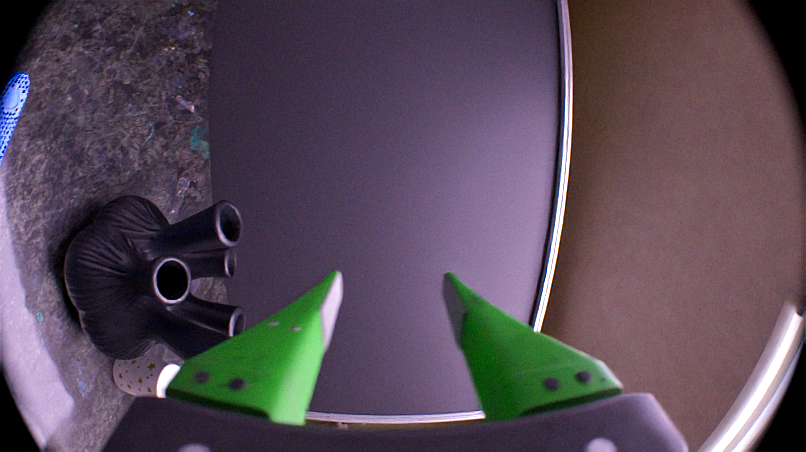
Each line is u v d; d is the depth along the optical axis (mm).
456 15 536
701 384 691
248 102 573
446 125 604
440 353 759
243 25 521
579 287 1798
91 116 248
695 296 840
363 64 564
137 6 264
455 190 642
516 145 618
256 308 708
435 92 584
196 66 490
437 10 533
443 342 749
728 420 438
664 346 982
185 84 467
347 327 728
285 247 666
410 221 658
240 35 528
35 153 155
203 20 466
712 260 761
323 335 108
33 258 161
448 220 660
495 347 81
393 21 538
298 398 73
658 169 1089
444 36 550
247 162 610
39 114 147
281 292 697
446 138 612
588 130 1666
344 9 526
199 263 350
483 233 671
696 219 860
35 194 164
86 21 172
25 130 129
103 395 246
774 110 349
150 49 338
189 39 440
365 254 676
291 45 544
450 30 546
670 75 893
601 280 1563
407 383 786
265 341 80
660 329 1031
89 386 223
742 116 531
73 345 213
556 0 519
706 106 720
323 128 598
